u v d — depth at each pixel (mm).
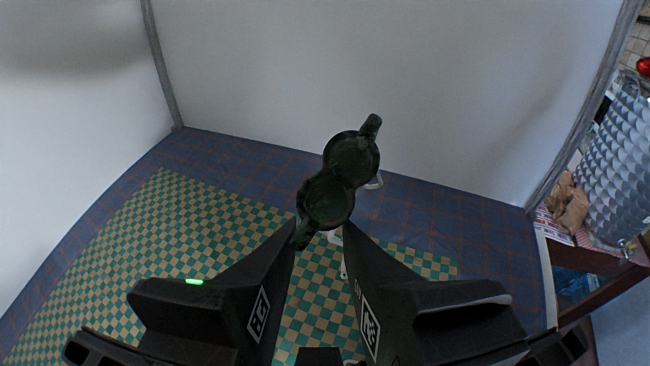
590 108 233
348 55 387
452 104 372
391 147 478
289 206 452
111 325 258
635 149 315
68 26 263
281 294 94
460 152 423
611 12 141
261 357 70
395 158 492
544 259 340
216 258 369
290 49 415
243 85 507
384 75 388
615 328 597
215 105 579
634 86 292
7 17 142
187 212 438
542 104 293
